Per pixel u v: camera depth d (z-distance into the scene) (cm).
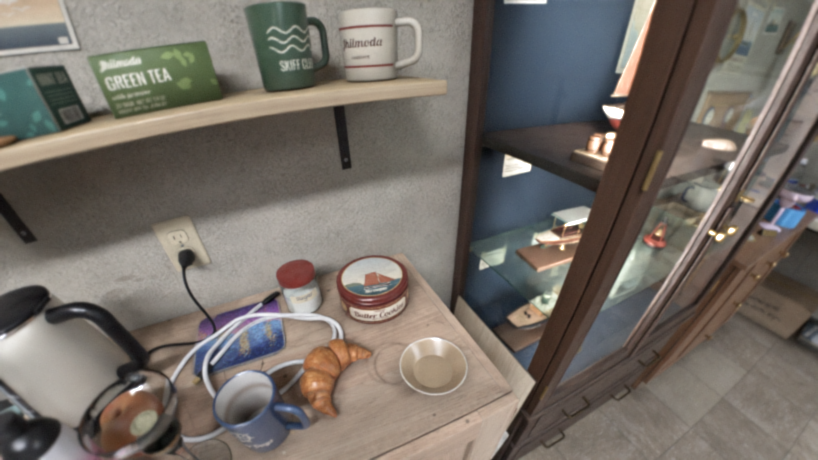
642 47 29.6
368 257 64.8
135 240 51.0
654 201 37.5
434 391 44.5
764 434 109.3
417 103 58.8
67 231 45.2
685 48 26.2
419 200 72.5
